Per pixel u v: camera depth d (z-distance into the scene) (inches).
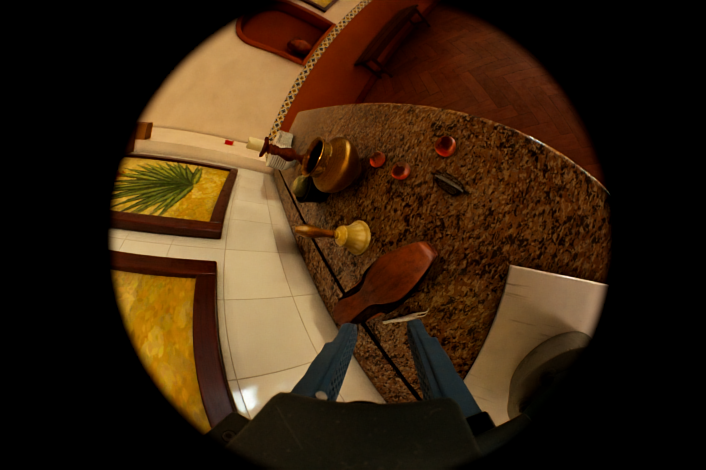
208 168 28.62
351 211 16.38
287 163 29.98
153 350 3.47
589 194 2.70
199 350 6.21
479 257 7.87
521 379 3.26
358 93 70.70
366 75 64.31
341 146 12.78
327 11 27.40
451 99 39.21
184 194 17.36
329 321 17.06
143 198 10.15
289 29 32.40
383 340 12.07
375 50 45.04
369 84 68.74
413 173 11.52
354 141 17.22
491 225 7.46
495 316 6.43
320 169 13.13
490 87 28.05
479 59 27.18
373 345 12.75
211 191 22.66
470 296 7.95
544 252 5.04
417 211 11.15
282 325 13.71
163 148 20.53
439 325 9.05
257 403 6.48
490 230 7.49
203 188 21.80
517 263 6.18
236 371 7.67
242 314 12.11
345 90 66.48
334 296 17.32
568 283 3.48
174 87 18.76
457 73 35.43
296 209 27.58
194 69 19.94
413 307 10.63
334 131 21.06
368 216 14.61
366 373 12.86
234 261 16.34
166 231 11.29
